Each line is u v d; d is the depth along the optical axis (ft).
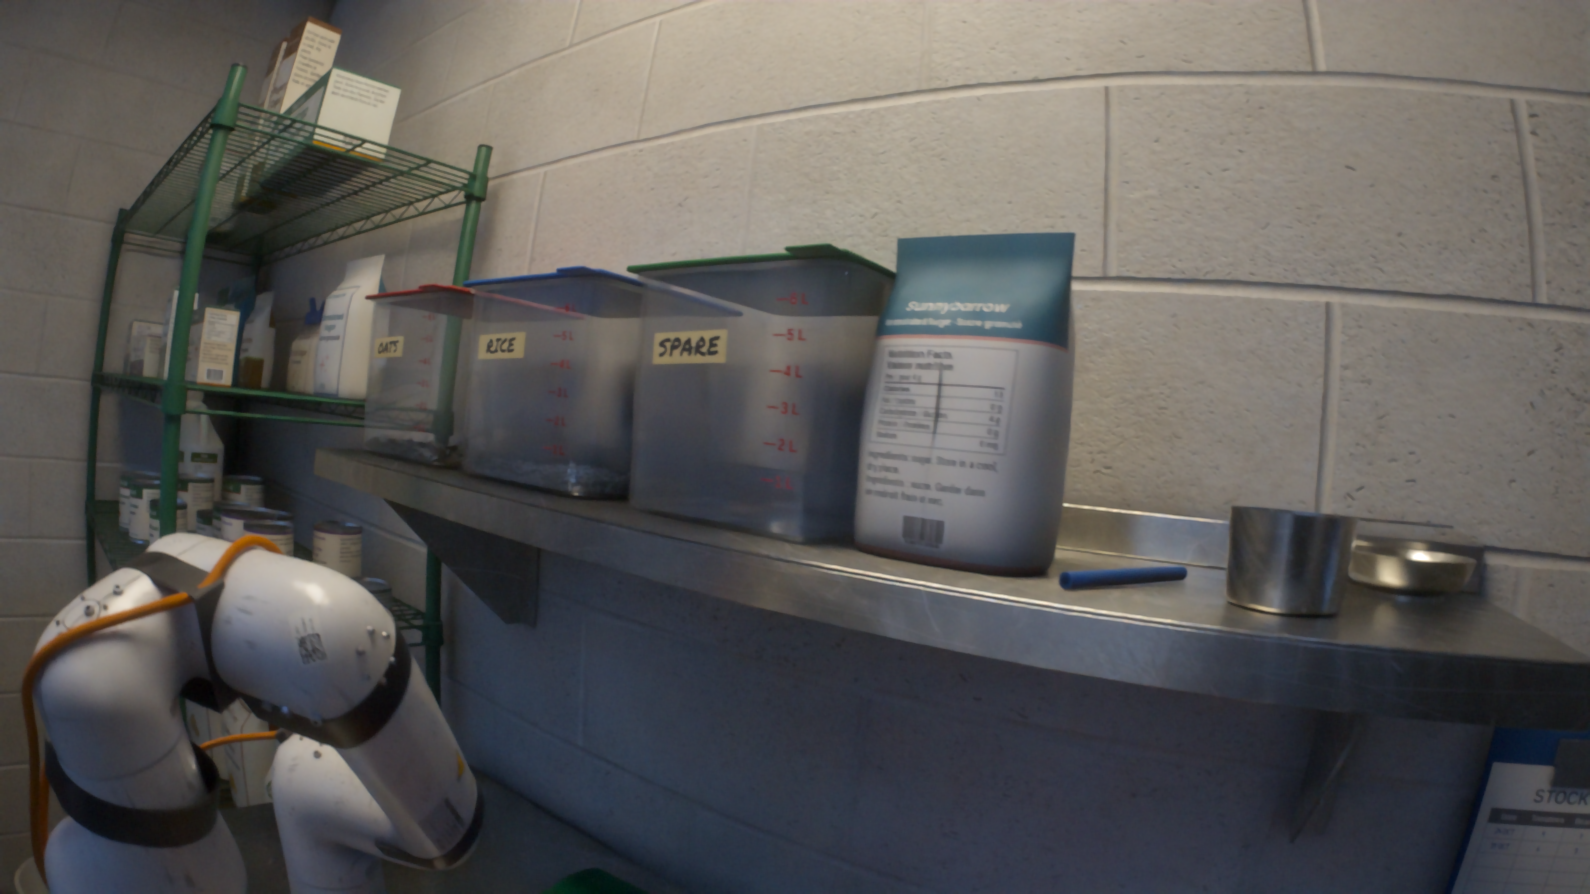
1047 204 2.268
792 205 2.752
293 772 1.404
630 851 3.001
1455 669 0.918
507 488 2.241
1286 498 1.866
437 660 3.554
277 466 5.272
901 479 1.644
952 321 1.614
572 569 3.230
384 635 1.146
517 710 3.413
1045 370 1.548
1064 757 2.130
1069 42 2.241
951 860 2.279
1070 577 1.415
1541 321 1.479
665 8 3.204
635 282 2.247
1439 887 1.478
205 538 1.119
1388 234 1.729
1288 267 1.887
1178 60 2.055
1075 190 2.223
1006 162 2.342
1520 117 1.488
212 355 3.050
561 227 3.421
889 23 2.590
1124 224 2.142
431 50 4.417
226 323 3.098
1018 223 2.315
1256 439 1.921
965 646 1.365
